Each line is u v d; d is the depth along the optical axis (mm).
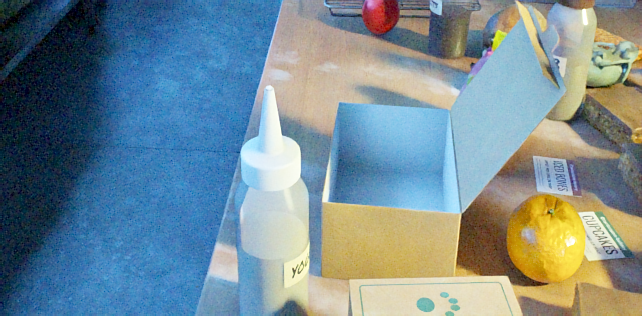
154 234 2232
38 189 2430
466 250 653
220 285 611
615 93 850
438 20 986
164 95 3016
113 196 2400
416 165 755
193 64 3276
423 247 594
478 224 686
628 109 817
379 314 478
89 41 3484
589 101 848
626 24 1119
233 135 2744
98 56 3339
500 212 703
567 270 594
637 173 722
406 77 953
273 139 497
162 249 2171
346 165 766
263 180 494
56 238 2211
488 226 684
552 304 596
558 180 749
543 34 610
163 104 2949
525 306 593
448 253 594
